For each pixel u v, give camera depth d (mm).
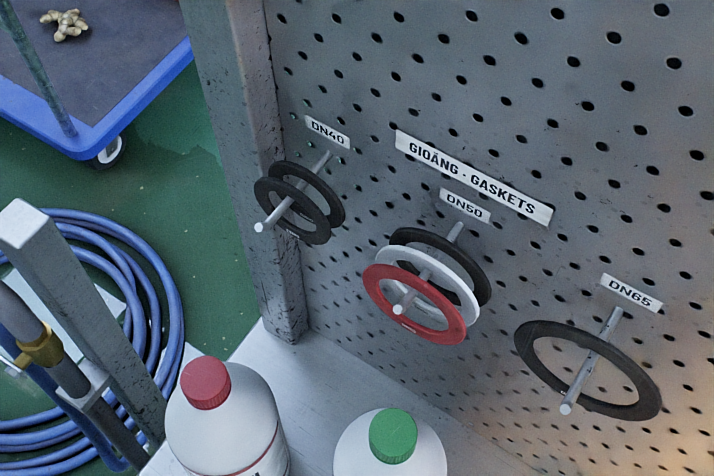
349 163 548
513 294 555
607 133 388
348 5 426
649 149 381
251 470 657
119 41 1940
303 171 528
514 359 630
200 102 2095
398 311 483
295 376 832
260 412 637
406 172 515
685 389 522
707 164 369
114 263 1869
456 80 421
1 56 1916
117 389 1046
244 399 625
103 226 1888
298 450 796
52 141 1809
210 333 1783
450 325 504
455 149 467
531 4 356
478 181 476
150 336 1781
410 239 522
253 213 638
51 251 766
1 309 772
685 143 367
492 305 584
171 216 1929
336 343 846
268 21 478
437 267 493
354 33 440
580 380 468
